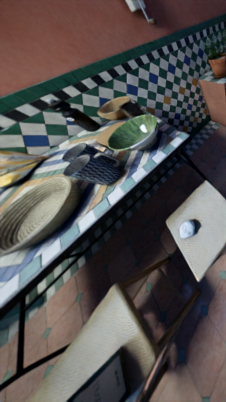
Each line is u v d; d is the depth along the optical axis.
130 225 1.031
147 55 0.828
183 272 0.795
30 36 0.496
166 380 0.572
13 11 0.453
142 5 0.650
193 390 0.547
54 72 0.576
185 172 1.270
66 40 0.565
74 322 0.736
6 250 0.314
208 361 0.585
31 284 0.299
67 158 0.402
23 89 0.531
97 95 0.719
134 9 0.653
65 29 0.551
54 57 0.559
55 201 0.415
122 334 0.410
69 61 0.596
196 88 1.285
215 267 0.785
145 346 0.387
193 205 0.633
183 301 0.615
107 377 0.334
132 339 0.400
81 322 0.731
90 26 0.600
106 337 0.411
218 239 0.527
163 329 0.666
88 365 0.382
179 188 1.169
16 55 0.491
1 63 0.475
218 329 0.637
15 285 0.293
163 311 0.707
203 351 0.604
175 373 0.580
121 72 0.760
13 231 0.363
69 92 0.633
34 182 0.504
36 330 0.742
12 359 0.687
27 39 0.494
